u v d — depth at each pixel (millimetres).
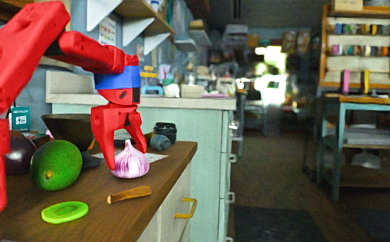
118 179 487
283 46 6597
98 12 1393
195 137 1055
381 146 2511
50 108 1156
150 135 745
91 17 1399
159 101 1058
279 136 6587
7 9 861
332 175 2848
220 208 1062
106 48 390
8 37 271
